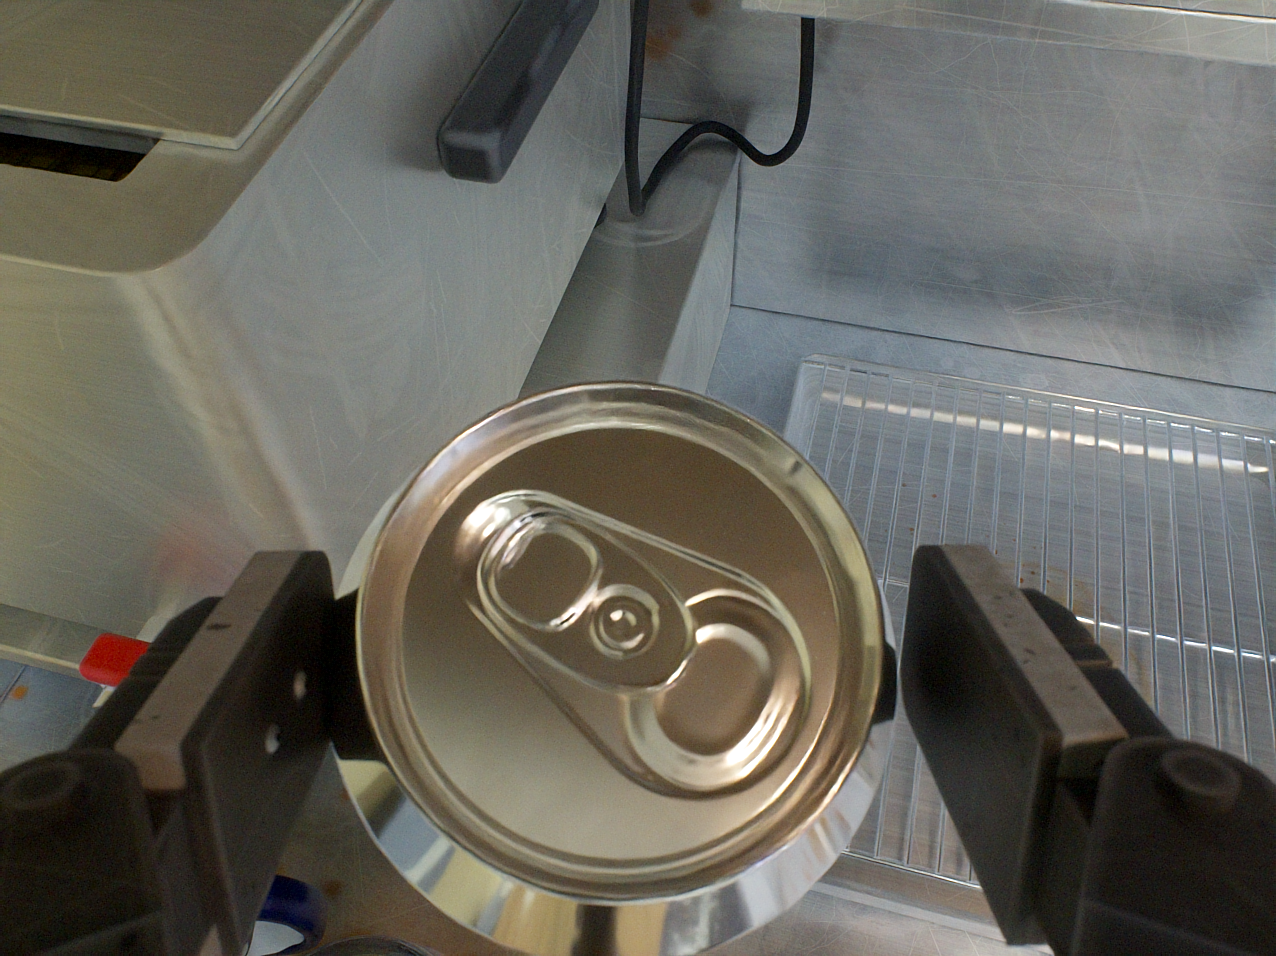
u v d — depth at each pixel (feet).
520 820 0.323
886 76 1.661
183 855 0.262
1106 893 0.209
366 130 0.783
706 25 1.675
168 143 0.676
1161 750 0.251
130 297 0.613
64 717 1.619
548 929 0.333
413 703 0.334
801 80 1.518
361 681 0.322
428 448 1.025
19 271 0.619
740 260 2.042
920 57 1.621
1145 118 1.601
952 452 1.733
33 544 0.955
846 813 0.354
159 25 0.750
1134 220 1.743
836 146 1.785
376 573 0.339
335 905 1.431
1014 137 1.684
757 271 2.052
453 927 1.408
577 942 0.335
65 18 0.761
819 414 1.939
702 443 0.376
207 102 0.686
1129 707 0.296
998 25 0.942
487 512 0.362
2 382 0.731
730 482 0.371
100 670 0.928
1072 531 1.627
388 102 0.809
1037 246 1.834
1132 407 1.812
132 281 0.604
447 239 0.972
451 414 1.068
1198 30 0.900
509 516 0.364
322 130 0.723
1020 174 1.733
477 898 0.334
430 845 0.332
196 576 0.912
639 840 0.323
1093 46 0.935
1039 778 0.267
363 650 0.326
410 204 0.881
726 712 0.341
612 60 1.399
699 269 1.597
